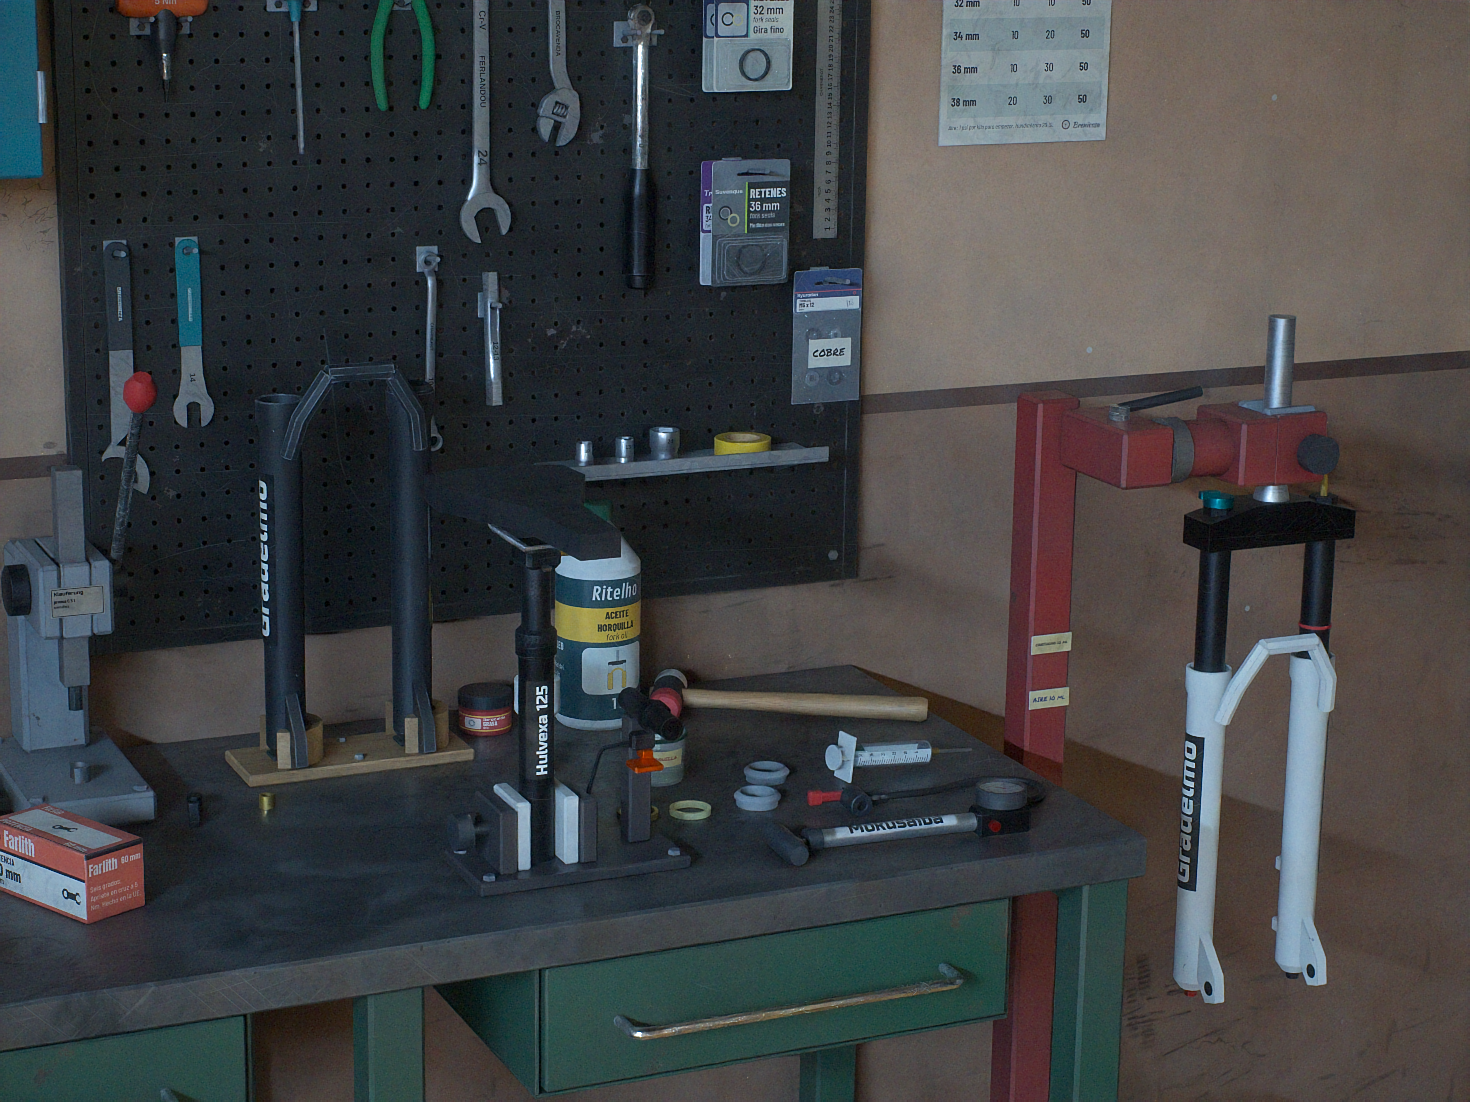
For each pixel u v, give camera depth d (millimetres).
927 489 3338
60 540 2732
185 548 2974
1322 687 3128
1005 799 2764
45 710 2869
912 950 2716
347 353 2998
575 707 3074
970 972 2748
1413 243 3539
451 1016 3239
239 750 2958
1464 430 3634
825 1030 2696
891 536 3332
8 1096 2385
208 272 2919
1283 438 3028
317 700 3091
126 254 2873
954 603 3387
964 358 3319
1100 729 3510
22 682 2857
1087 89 3302
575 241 3073
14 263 2859
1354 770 3684
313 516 3022
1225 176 3408
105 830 2573
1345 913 3730
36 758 2866
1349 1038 3779
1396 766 3710
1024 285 3330
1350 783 3686
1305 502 3083
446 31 2964
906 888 2688
